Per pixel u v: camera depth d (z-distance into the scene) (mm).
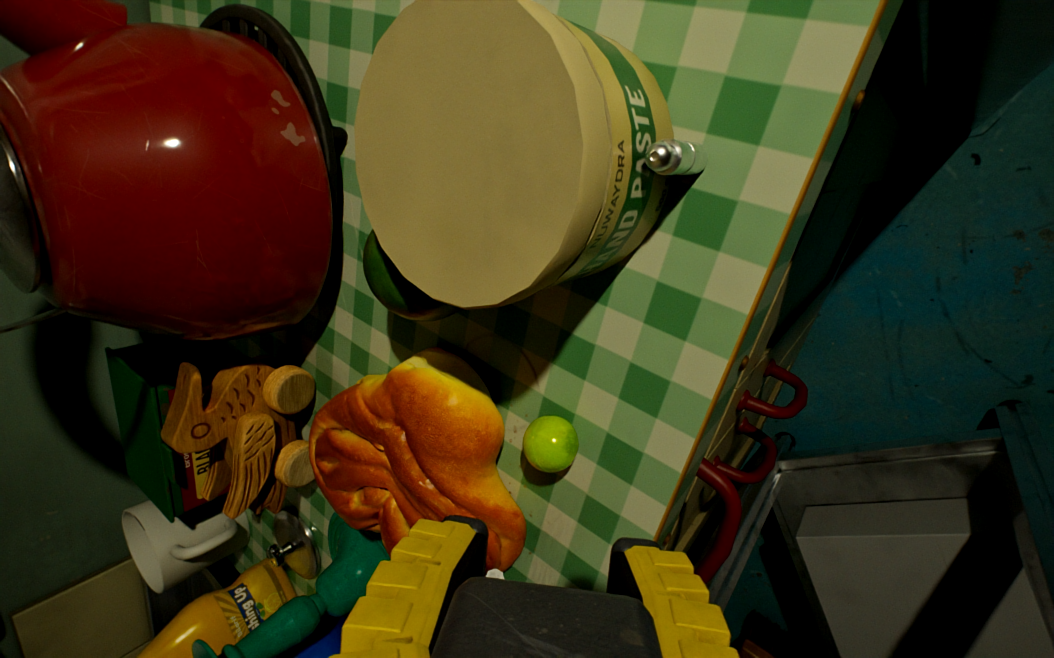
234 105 262
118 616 603
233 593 474
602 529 265
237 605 470
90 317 280
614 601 59
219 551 515
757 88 180
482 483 278
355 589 369
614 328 234
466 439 266
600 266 207
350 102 300
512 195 163
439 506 273
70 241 240
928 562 729
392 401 276
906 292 879
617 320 232
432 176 181
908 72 413
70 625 560
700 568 355
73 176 232
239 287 281
